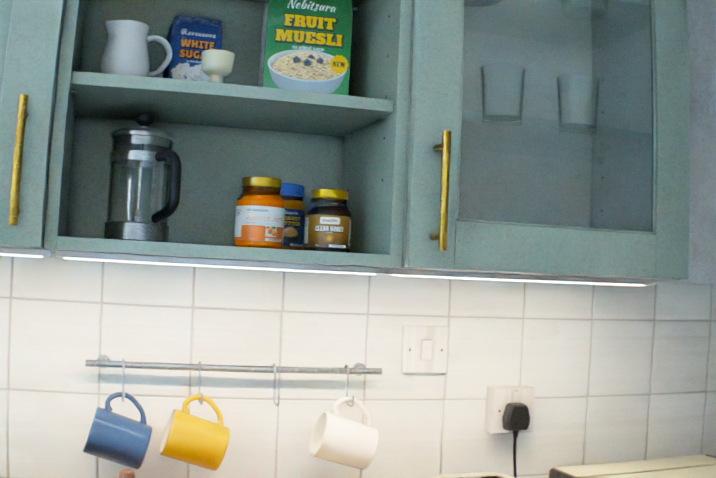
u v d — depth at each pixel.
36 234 1.078
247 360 1.457
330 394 1.497
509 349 1.601
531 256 1.284
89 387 1.377
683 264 1.368
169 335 1.420
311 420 1.485
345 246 1.318
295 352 1.482
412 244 1.229
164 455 1.330
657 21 1.375
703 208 1.759
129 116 1.373
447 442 1.558
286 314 1.480
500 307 1.599
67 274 1.374
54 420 1.357
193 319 1.434
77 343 1.374
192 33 1.352
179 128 1.428
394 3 1.288
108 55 1.219
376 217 1.312
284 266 1.225
